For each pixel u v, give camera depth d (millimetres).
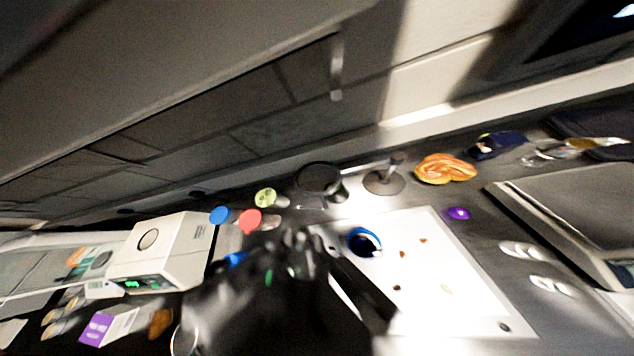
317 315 66
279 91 255
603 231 237
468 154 434
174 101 104
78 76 76
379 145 409
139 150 343
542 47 184
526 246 270
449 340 260
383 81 266
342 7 67
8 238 608
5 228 731
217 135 335
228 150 393
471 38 220
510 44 194
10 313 561
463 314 259
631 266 223
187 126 297
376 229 381
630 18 167
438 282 291
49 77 75
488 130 459
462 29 206
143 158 373
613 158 317
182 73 82
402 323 276
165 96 93
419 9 180
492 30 214
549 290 250
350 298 101
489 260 300
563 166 349
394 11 178
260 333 61
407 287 301
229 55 77
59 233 461
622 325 219
